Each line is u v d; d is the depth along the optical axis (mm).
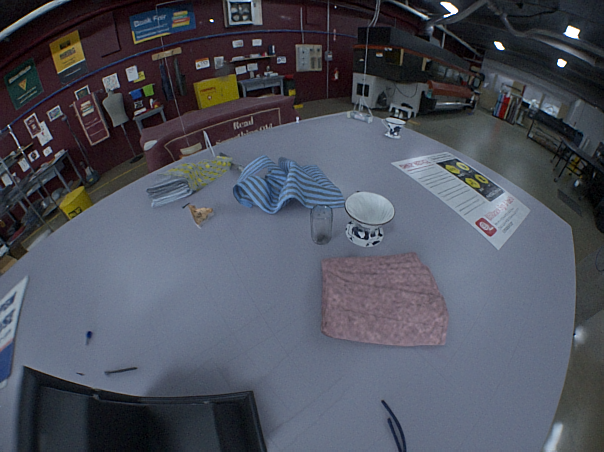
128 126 2981
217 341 328
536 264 419
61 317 292
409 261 427
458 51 7846
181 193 616
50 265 404
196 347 315
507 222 544
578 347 774
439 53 4302
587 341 768
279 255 468
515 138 4960
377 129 1069
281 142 918
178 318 351
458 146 3386
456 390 252
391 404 254
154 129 1967
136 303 362
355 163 765
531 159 3641
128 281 400
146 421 137
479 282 400
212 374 285
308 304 386
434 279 402
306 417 247
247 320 361
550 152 4858
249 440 203
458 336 321
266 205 574
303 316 369
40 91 1194
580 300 911
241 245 488
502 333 308
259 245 488
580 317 941
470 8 2505
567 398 557
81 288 365
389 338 319
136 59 2282
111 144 2909
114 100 2269
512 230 517
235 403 241
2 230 1423
